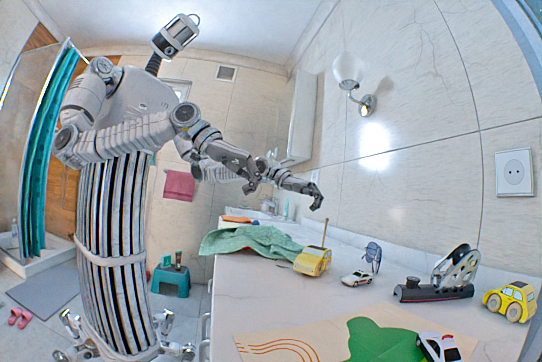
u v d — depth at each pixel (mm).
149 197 1729
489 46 190
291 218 1389
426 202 415
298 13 1241
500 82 191
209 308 1378
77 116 326
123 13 1106
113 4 952
